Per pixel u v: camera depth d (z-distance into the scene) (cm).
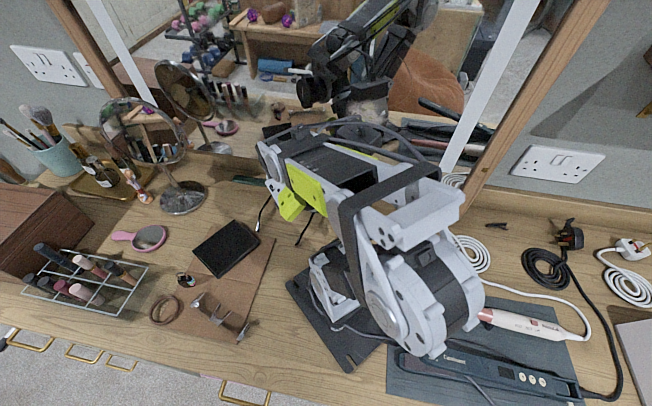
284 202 41.4
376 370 49.6
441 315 19.7
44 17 57.7
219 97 56.6
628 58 43.4
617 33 41.3
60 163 74.8
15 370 113.5
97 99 73.0
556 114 52.3
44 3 55.4
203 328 53.3
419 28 40.1
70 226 62.4
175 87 56.8
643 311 56.7
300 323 54.5
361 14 40.2
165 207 70.4
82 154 71.3
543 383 44.6
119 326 53.7
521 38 38.6
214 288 58.2
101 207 71.6
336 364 50.2
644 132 51.7
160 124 55.0
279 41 45.5
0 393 108.7
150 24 47.6
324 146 35.0
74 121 81.8
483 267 62.4
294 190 33.1
